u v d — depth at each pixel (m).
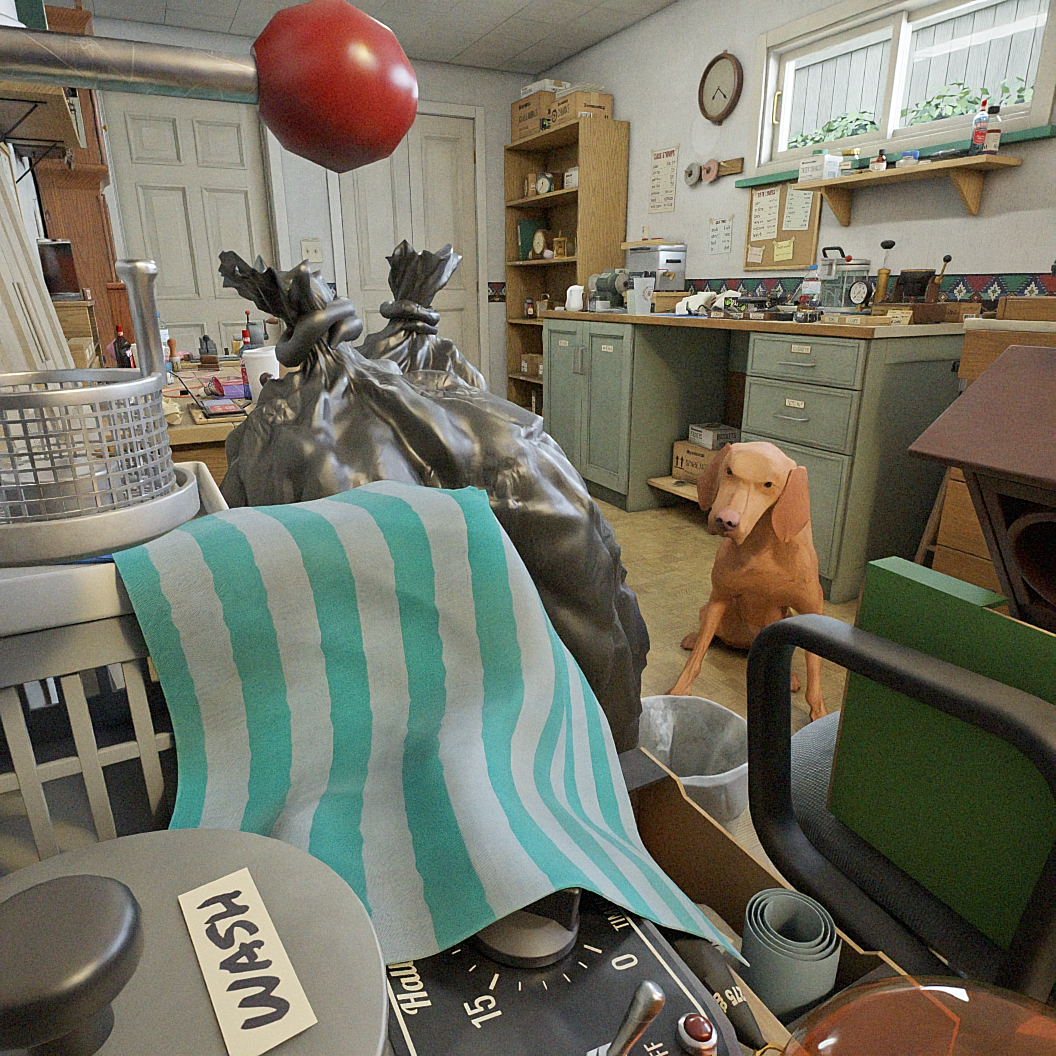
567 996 0.227
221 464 1.420
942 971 0.596
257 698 0.340
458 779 0.282
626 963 0.242
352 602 0.344
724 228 3.331
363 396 0.689
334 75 0.141
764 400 2.493
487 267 4.760
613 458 3.392
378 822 0.284
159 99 3.795
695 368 3.311
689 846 0.711
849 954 0.548
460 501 0.361
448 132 4.410
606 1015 0.222
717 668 1.988
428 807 0.278
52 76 0.131
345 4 0.143
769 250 3.110
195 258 4.071
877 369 2.159
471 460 0.705
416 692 0.349
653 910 0.276
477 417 0.710
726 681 1.922
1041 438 0.517
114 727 0.482
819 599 1.702
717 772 1.300
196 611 0.311
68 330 1.810
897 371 2.208
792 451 2.417
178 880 0.144
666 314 3.129
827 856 0.735
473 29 3.729
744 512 1.413
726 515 1.401
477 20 3.604
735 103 3.146
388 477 0.650
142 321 0.213
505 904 0.233
